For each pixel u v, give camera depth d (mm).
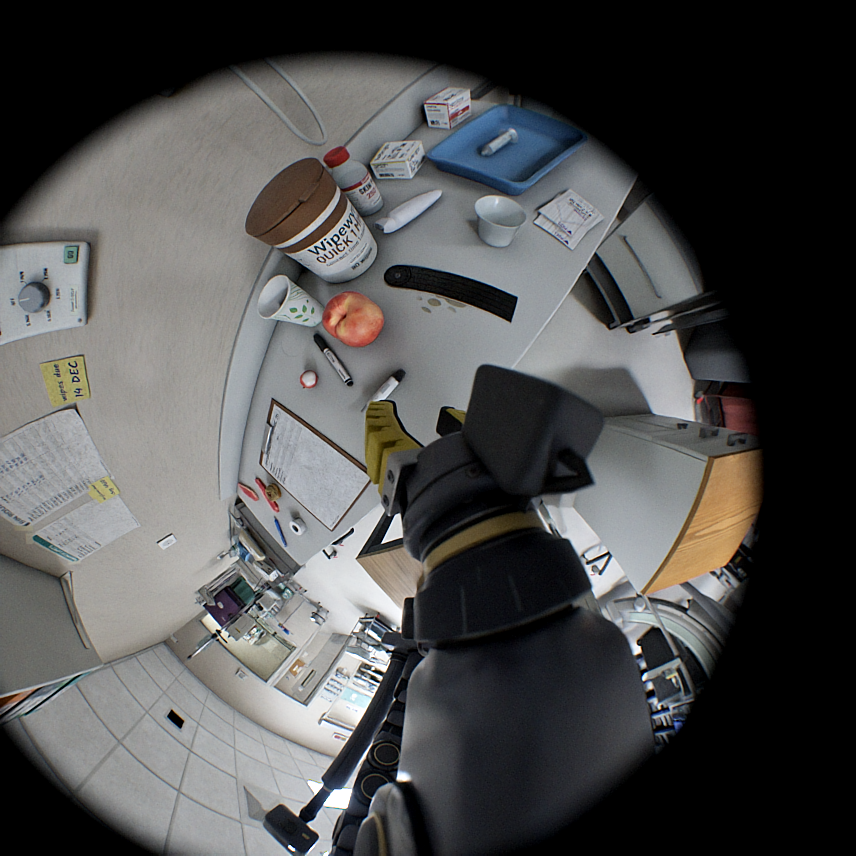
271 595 1450
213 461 509
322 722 1357
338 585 2363
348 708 3004
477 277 109
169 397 247
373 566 478
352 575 2059
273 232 77
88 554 158
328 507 433
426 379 225
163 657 972
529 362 517
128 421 188
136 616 469
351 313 170
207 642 738
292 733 1038
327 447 365
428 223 83
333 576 2314
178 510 485
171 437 313
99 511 184
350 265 159
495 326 135
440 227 81
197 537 710
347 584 2220
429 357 208
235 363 314
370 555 467
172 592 784
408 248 128
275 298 204
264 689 1633
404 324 203
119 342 93
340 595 2488
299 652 2512
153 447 278
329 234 95
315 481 422
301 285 240
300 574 2916
